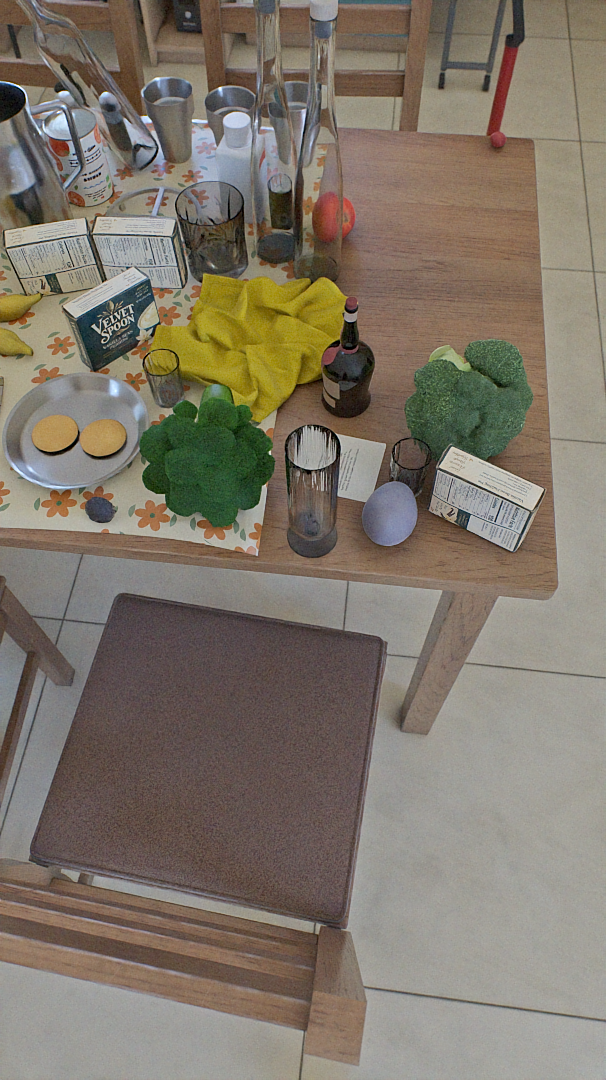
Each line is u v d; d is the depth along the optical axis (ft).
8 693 5.029
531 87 8.330
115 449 2.924
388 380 3.106
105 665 3.574
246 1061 4.011
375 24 4.651
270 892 3.078
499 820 4.584
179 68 8.631
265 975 1.849
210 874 3.114
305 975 2.091
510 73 6.127
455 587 2.682
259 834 3.176
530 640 5.150
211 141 3.913
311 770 3.309
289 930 3.131
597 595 5.306
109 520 2.763
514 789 4.671
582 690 4.972
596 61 8.557
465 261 3.445
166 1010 4.131
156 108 3.538
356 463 2.902
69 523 2.791
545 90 8.298
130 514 2.806
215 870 3.119
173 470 2.515
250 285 3.203
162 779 3.300
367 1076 3.970
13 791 4.716
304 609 5.292
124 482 2.876
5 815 4.647
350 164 3.805
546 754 4.772
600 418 6.070
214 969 1.796
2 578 3.906
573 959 4.217
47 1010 4.140
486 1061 3.993
